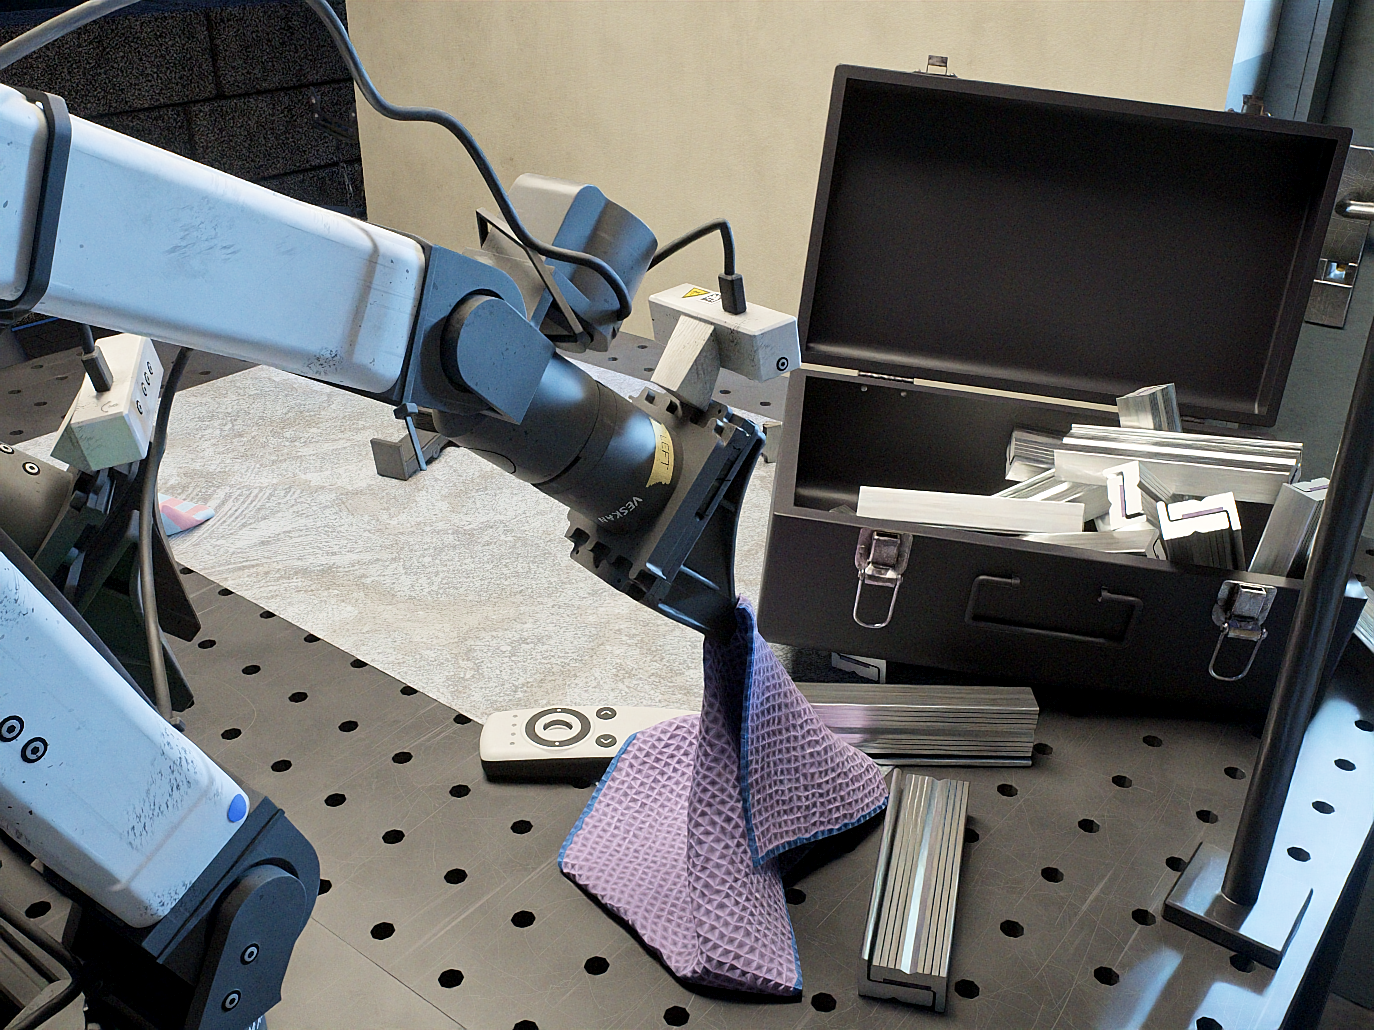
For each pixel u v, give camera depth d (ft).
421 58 6.193
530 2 5.662
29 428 4.047
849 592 2.671
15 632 1.225
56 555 1.964
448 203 6.442
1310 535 2.560
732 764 2.169
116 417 1.845
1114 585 2.585
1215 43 4.046
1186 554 2.558
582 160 5.806
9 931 2.043
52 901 2.239
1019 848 2.384
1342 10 4.306
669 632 3.025
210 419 4.119
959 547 2.583
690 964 2.087
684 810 2.448
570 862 2.302
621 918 2.217
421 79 6.244
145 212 1.218
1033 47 4.396
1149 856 2.368
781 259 5.340
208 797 1.450
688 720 2.533
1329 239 4.642
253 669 2.899
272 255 1.349
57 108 1.116
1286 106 4.373
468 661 2.909
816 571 2.654
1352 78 4.431
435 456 3.843
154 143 14.226
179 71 14.191
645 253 1.870
